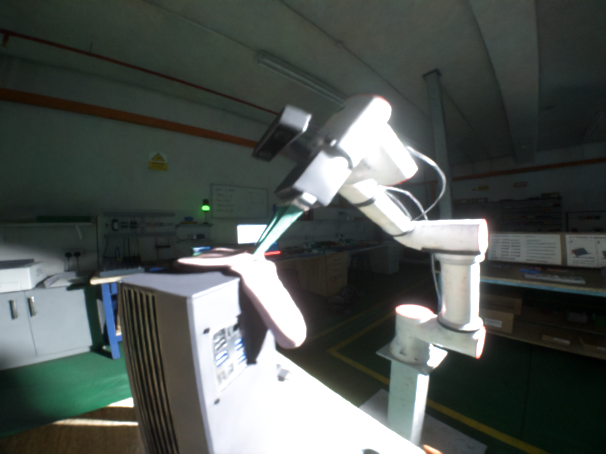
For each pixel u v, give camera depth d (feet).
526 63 4.582
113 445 0.811
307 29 4.603
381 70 6.116
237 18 4.226
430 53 5.297
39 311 3.962
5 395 2.861
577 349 3.378
